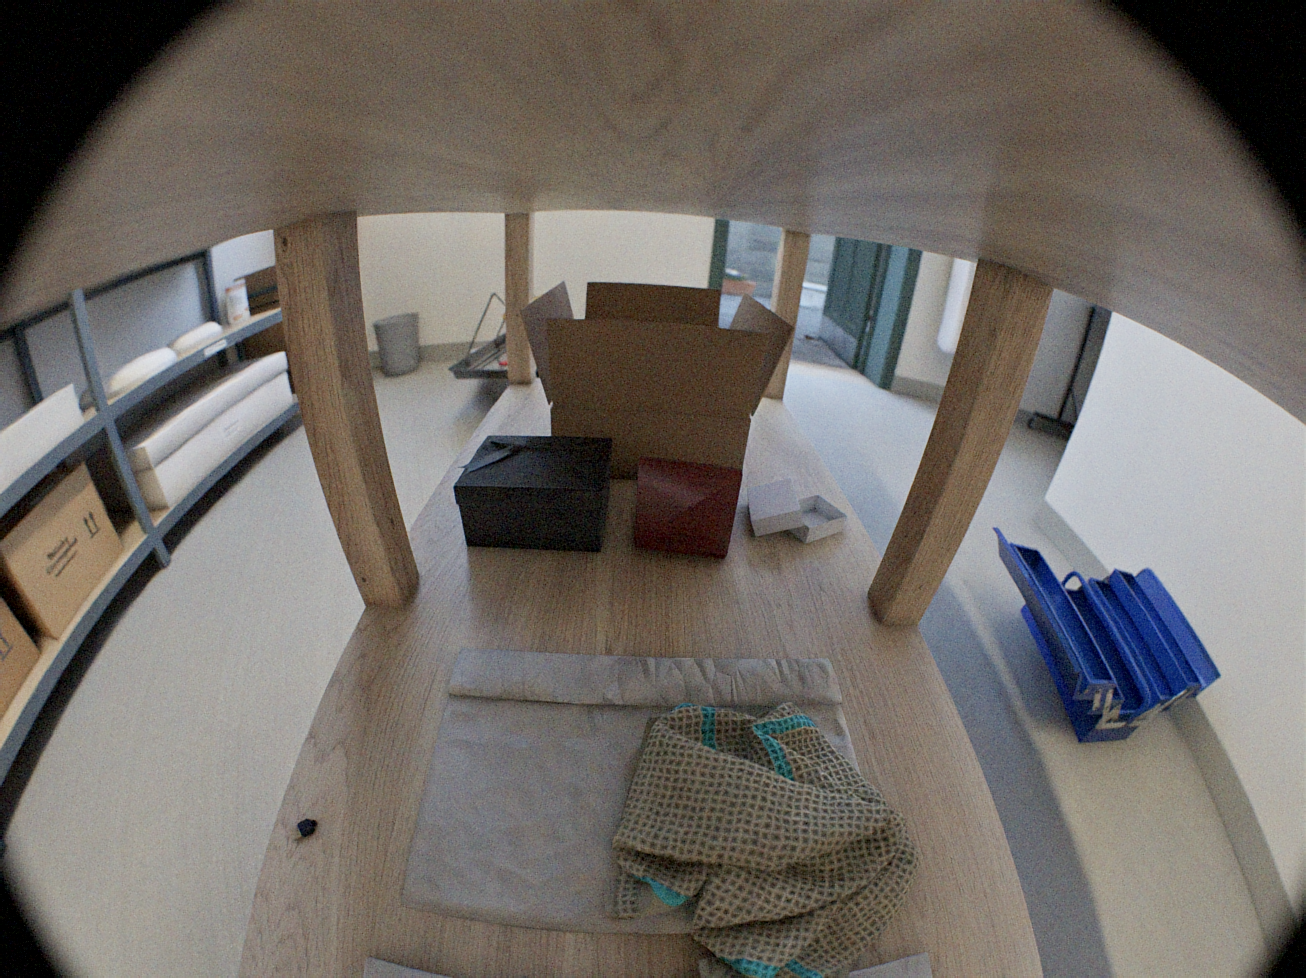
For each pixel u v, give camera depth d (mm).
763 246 4681
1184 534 765
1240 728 503
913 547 579
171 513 898
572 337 691
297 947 255
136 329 827
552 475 681
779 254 1120
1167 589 831
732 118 119
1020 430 2370
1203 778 583
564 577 682
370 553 544
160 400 1071
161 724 561
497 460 709
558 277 2033
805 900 327
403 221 1728
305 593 898
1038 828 593
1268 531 464
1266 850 302
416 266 1902
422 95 77
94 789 386
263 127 56
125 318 751
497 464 699
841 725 519
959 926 326
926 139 90
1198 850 448
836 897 328
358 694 491
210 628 771
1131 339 861
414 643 562
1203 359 599
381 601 598
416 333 2016
